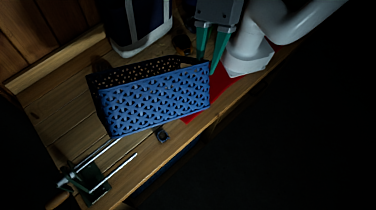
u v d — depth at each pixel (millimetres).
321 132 1522
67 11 790
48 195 1490
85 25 881
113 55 907
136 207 1263
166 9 823
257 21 608
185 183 1446
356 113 1564
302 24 519
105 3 707
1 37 702
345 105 1599
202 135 1348
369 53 1791
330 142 1485
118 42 826
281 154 1477
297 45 847
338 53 1819
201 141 1413
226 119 1469
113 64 884
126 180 663
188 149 1362
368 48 1815
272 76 1315
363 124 1522
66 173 513
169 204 1394
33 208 1459
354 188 1342
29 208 1461
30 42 777
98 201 642
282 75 1768
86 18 863
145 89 489
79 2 800
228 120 1464
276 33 561
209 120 731
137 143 716
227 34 488
